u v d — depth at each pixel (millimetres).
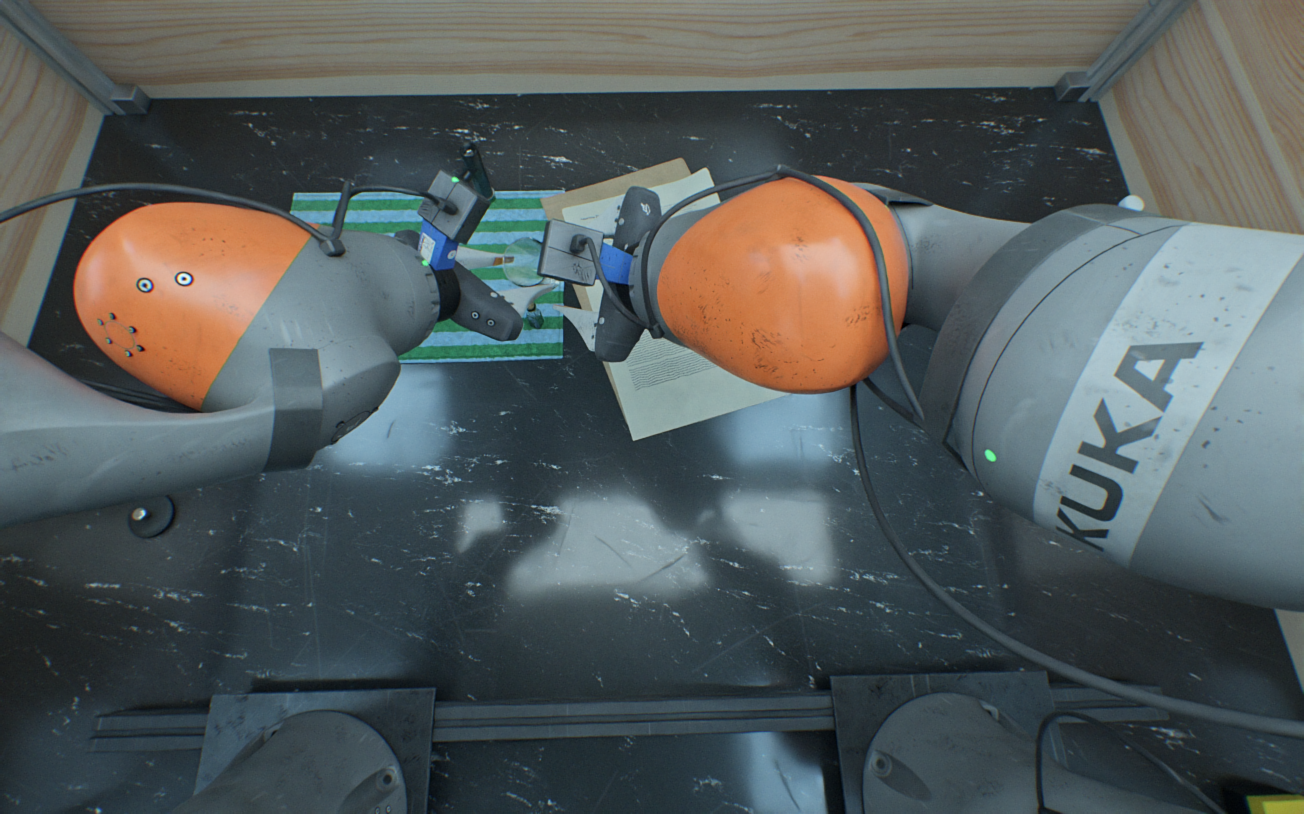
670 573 828
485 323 518
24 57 936
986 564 836
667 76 1073
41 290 956
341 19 949
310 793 596
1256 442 168
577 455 882
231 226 332
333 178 1038
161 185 364
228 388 332
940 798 601
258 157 1051
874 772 703
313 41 986
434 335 938
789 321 296
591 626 805
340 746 671
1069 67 1076
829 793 745
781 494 865
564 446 886
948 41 1017
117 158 1048
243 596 814
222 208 346
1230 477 172
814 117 1090
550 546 839
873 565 834
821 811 738
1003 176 1050
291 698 733
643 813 736
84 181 1032
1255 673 793
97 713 767
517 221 1007
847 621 810
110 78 1047
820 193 309
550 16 954
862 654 797
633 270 432
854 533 848
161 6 921
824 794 744
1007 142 1075
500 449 884
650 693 780
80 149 1029
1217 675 792
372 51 1008
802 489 868
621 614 811
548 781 746
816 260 283
